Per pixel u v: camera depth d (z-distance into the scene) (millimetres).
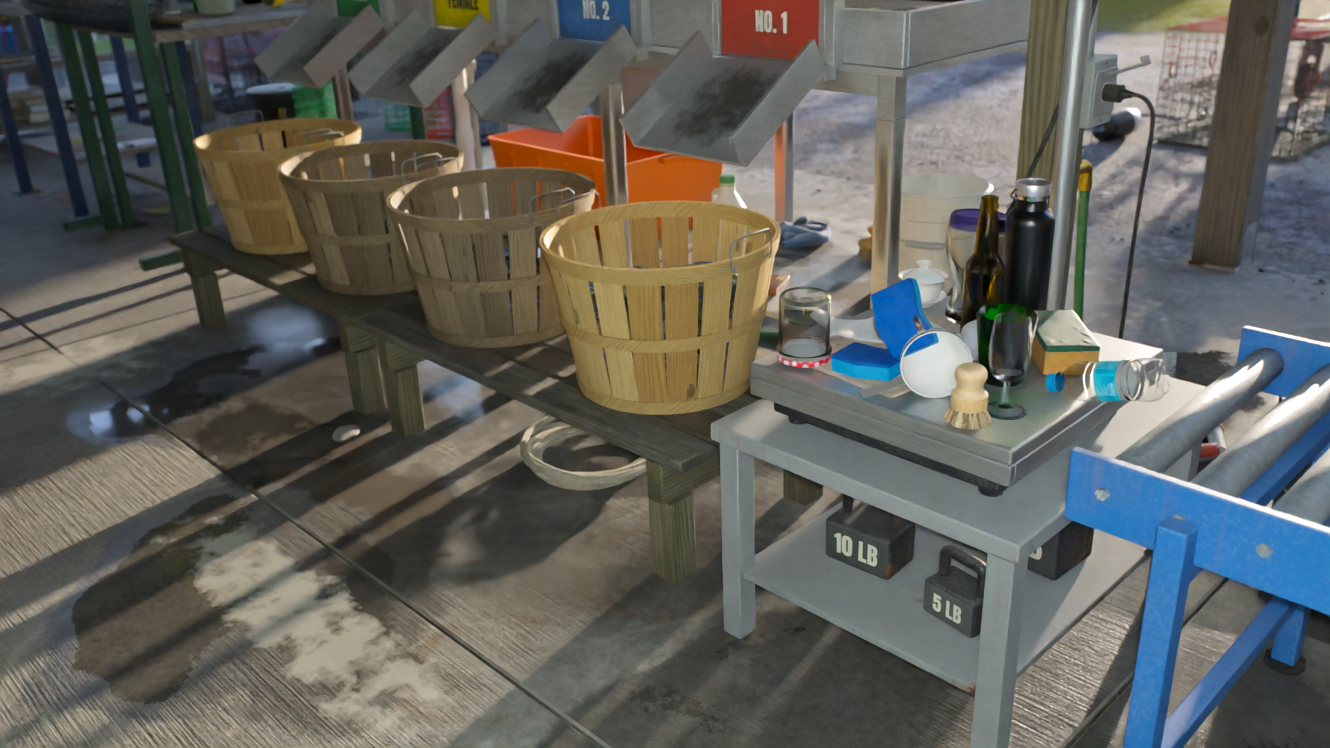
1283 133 5181
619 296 1974
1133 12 9707
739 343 2085
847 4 2919
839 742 1682
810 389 1666
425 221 2301
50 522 2381
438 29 2978
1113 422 1730
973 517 1492
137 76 8251
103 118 4383
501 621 1994
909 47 2038
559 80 2522
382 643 1949
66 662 1936
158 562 2219
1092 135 5179
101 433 2773
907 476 1601
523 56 2614
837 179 4794
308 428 2745
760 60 2227
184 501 2441
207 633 1996
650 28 2460
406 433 2683
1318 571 1165
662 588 2067
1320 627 1841
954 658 1641
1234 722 1687
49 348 3328
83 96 4308
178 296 3718
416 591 2090
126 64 5314
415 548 2228
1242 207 3439
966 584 1705
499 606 2032
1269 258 3626
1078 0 1707
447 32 2942
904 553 1842
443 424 2737
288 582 2135
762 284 2079
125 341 3353
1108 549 1886
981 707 1567
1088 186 2328
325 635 1977
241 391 2976
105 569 2203
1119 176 4650
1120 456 1355
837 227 4141
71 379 3099
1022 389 1612
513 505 2363
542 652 1908
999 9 2214
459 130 3714
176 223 3928
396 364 2624
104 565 2216
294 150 3003
